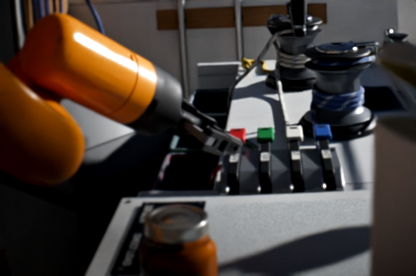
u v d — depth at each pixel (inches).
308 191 37.87
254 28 108.65
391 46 10.80
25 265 63.66
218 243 31.28
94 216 57.93
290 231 32.38
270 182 38.41
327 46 51.91
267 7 107.73
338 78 51.00
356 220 33.30
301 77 64.69
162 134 66.64
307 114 52.92
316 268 28.78
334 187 38.27
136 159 62.61
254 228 32.79
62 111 25.42
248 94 63.66
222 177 38.56
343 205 35.11
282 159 40.88
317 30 65.94
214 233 32.32
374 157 11.36
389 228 10.93
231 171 38.61
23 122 22.93
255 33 108.77
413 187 10.19
